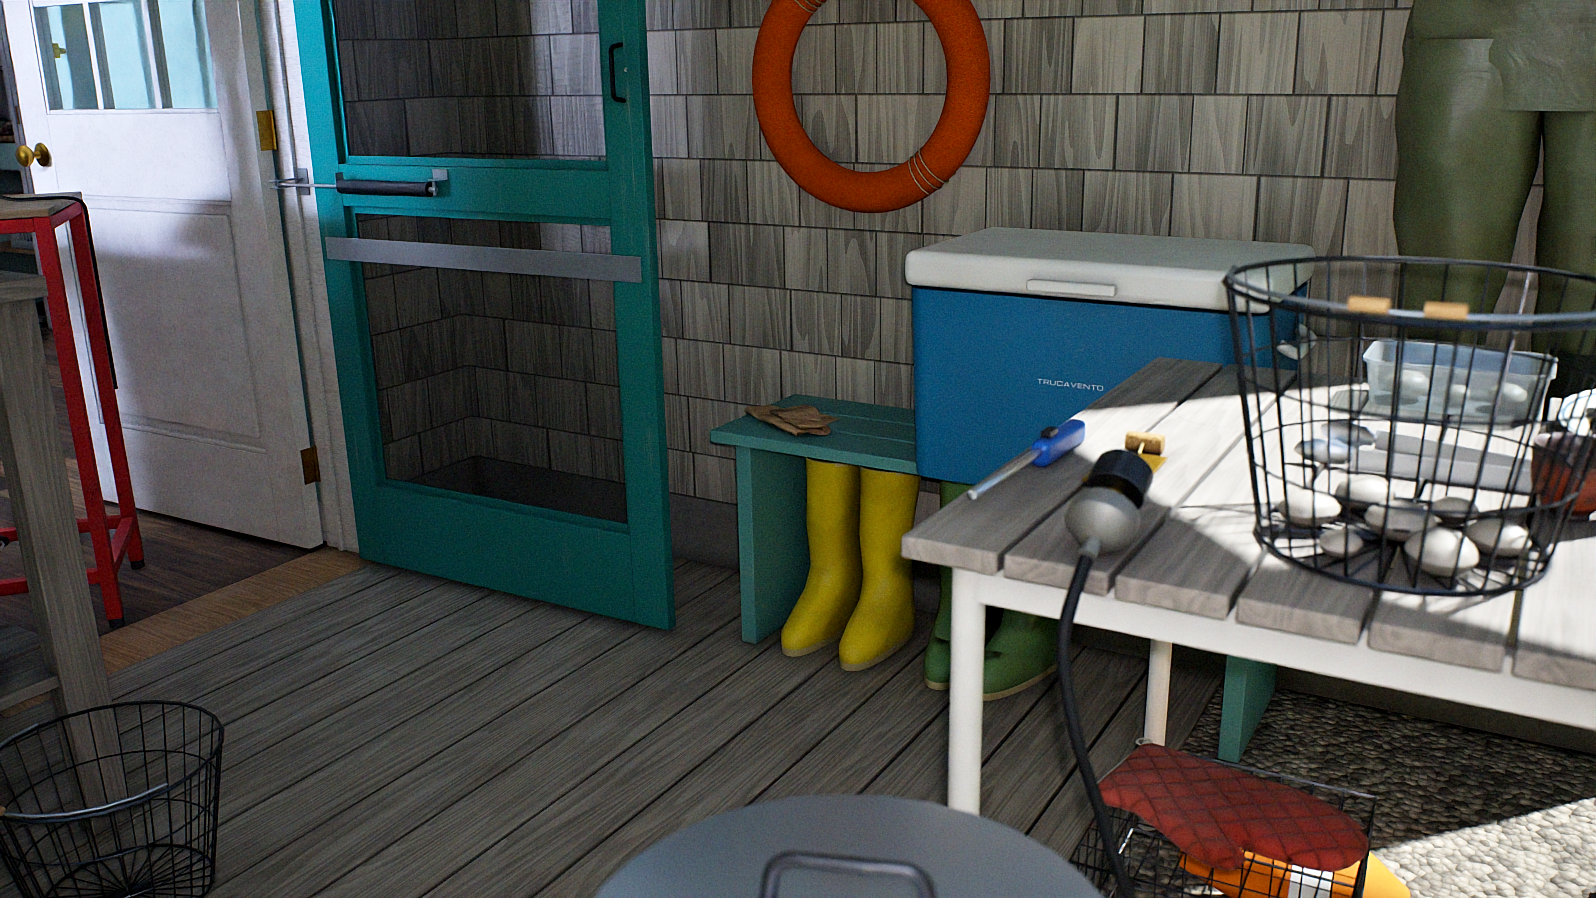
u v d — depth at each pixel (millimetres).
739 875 813
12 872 1769
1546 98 1811
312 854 1956
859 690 2440
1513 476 1255
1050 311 2018
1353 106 2105
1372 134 2101
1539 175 1992
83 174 3229
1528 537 1002
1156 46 2243
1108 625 1135
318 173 2829
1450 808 2027
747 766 2184
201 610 2838
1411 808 2027
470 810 2068
